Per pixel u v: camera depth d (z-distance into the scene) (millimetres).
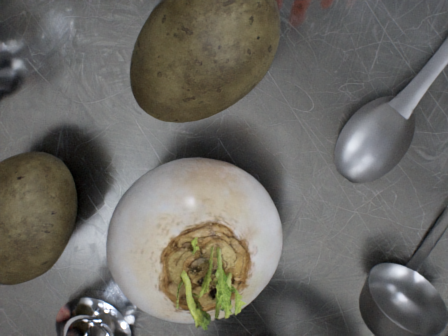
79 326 489
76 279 510
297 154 452
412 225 452
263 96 445
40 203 428
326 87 436
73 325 492
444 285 460
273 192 463
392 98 423
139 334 515
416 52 419
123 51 453
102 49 455
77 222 496
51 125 478
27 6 455
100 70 459
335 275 472
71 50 459
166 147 467
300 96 441
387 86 429
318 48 430
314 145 448
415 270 458
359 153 438
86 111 470
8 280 450
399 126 430
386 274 456
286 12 427
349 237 462
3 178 432
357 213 456
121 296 508
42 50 463
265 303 488
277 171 458
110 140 473
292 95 441
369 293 422
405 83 426
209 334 504
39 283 518
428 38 415
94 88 464
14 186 428
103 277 506
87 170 483
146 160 472
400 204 449
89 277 508
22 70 469
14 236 428
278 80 440
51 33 458
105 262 502
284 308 487
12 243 429
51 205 431
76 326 490
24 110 478
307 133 447
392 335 414
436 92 424
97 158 478
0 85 454
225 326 499
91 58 458
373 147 437
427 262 457
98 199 488
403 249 458
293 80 438
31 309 527
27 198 426
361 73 429
